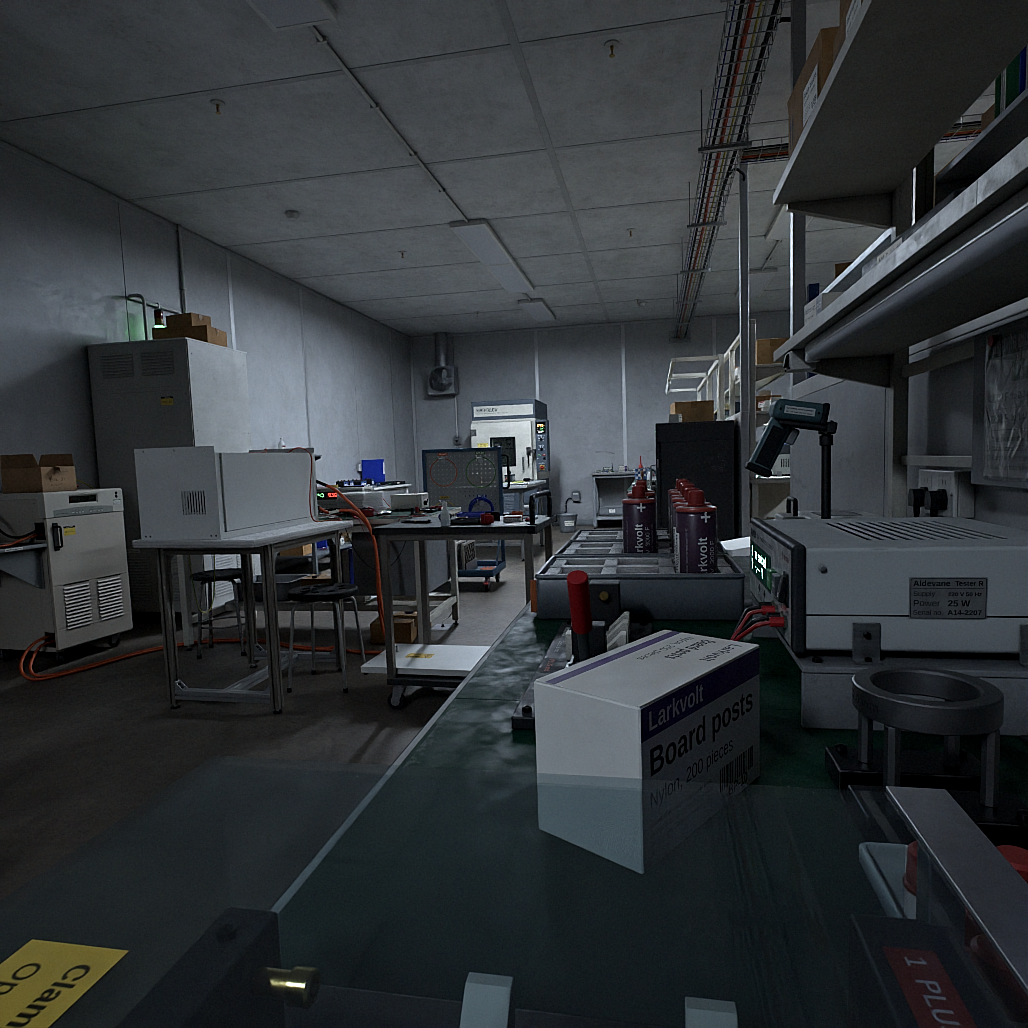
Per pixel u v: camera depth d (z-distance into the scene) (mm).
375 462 8840
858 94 1059
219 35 3141
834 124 1154
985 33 912
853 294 933
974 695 454
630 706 394
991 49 950
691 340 10036
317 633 4324
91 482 4660
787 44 3363
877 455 1773
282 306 7114
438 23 3109
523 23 3130
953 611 587
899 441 1493
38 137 4031
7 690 3387
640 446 10316
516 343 10524
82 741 2709
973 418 1127
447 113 3916
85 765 2485
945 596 587
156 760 2507
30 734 2801
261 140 4163
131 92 3587
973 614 584
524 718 617
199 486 2796
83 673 3632
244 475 2962
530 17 3089
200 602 3825
